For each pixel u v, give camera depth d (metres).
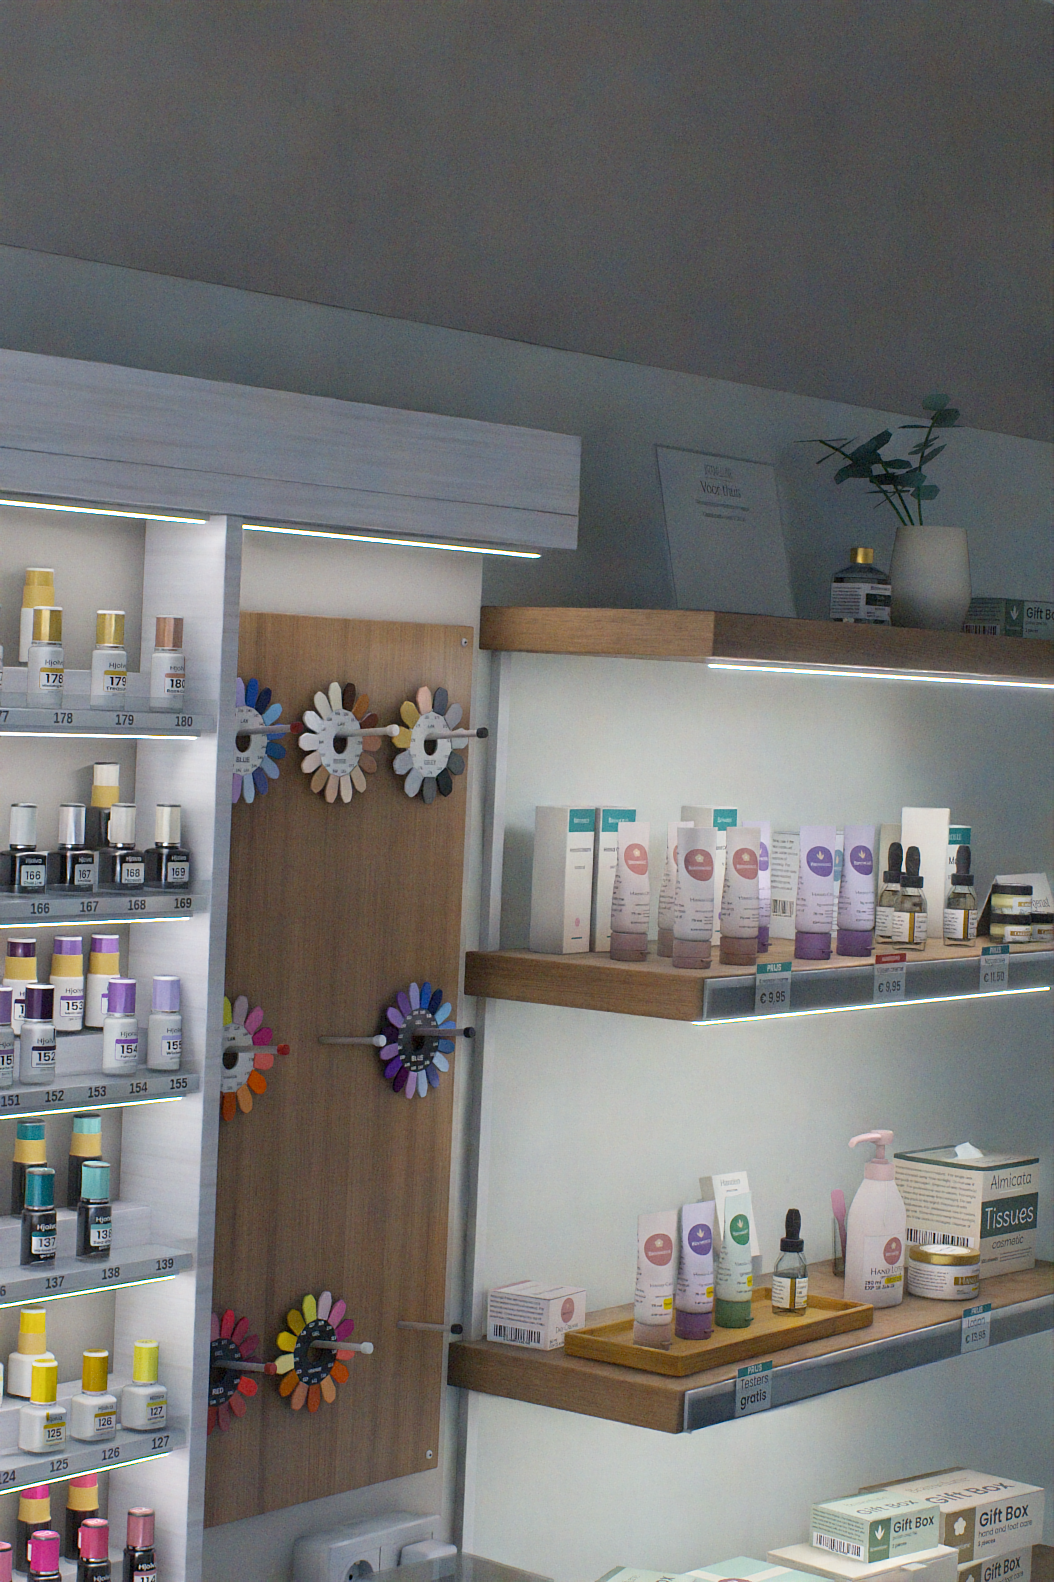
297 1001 2.625
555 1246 2.982
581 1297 2.884
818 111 3.233
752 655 2.728
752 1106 3.241
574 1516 3.031
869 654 2.882
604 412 2.973
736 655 2.708
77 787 2.423
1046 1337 3.787
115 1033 2.373
